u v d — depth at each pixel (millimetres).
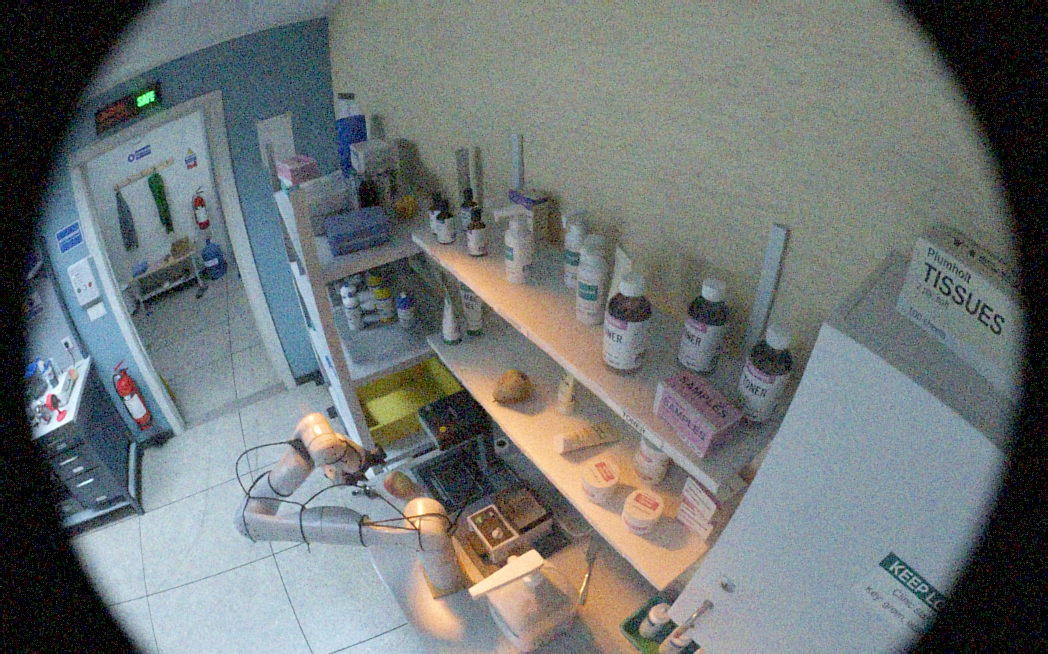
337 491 2348
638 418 565
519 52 840
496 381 1080
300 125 2262
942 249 232
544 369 1112
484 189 1170
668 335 707
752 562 409
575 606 867
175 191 3977
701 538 708
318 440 817
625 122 696
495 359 1146
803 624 351
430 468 1417
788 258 539
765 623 406
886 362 239
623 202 775
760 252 576
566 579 885
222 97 1875
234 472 2381
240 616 1597
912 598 222
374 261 1105
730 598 455
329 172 2523
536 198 888
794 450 333
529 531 1142
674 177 660
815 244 495
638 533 732
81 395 1625
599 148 772
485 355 1160
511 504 1137
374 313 1513
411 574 1108
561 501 1319
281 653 1482
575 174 854
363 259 1086
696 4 480
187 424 2678
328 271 1044
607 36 640
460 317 1482
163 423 2476
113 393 2124
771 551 380
